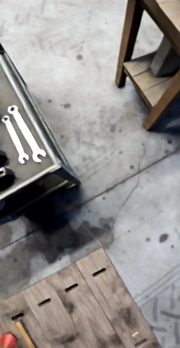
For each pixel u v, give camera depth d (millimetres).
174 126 1359
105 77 1396
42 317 1192
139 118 1361
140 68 1092
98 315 1200
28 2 1472
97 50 1423
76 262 1240
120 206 1287
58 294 1212
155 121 1179
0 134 492
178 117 1368
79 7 1472
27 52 1414
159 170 1319
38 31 1438
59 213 1275
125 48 993
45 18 1454
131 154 1329
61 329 1185
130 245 1257
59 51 1418
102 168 1314
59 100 1368
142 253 1252
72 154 1323
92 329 1188
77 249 1249
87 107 1365
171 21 566
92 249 1251
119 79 1288
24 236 1264
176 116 1368
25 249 1243
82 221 1271
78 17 1459
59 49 1420
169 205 1292
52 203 1282
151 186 1305
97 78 1394
